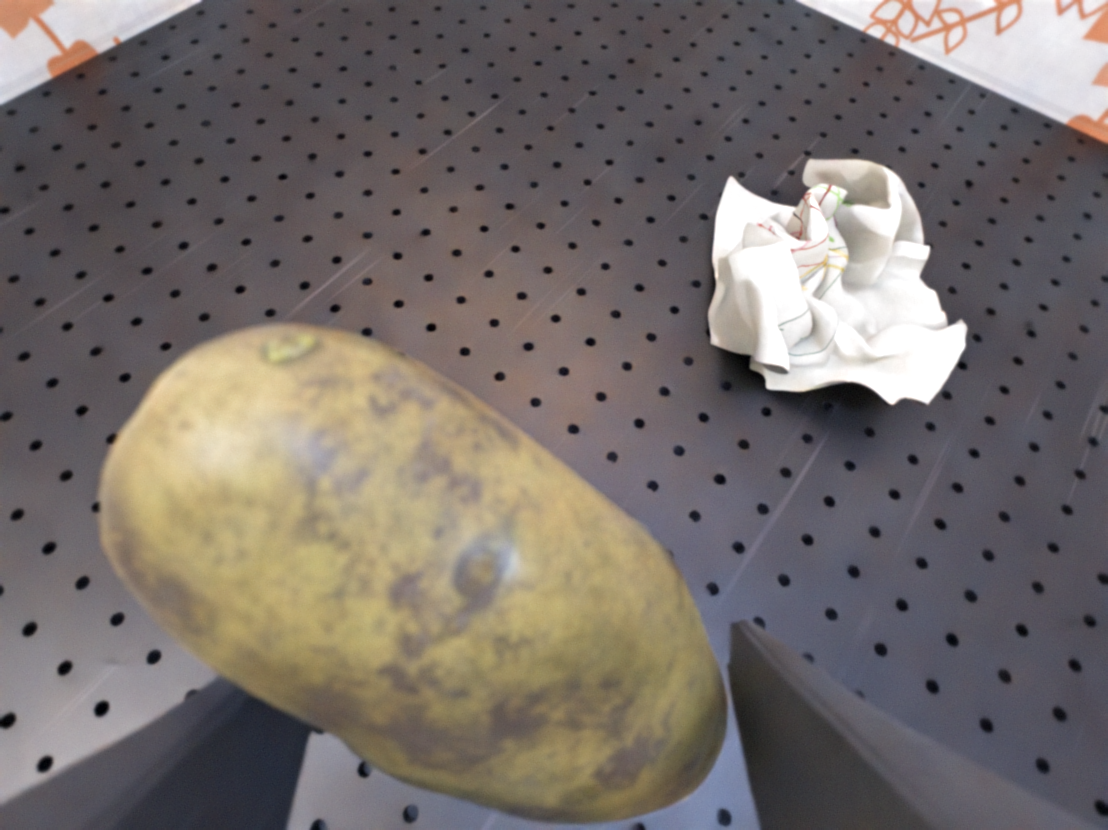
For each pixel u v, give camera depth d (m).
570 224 0.378
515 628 0.053
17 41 0.387
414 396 0.053
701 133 0.423
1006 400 0.338
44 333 0.323
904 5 0.460
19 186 0.368
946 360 0.296
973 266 0.381
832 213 0.319
